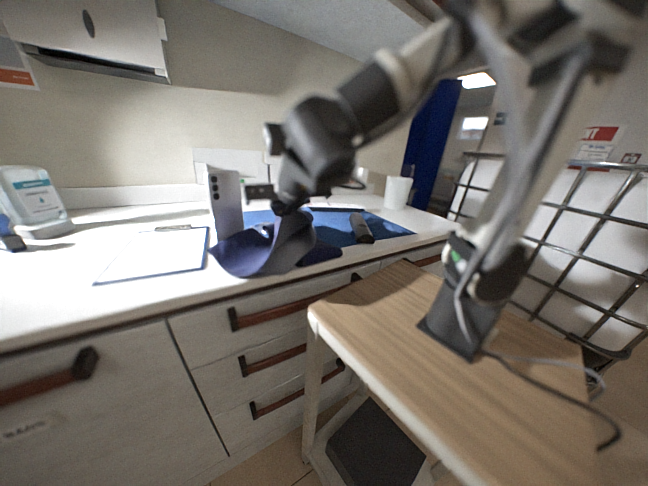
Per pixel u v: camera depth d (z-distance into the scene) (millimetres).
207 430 471
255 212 671
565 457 175
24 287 260
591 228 885
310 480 658
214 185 353
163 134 608
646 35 1312
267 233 491
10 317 215
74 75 461
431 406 213
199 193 725
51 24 359
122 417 330
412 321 333
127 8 402
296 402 650
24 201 348
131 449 370
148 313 267
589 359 941
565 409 216
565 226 967
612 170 1582
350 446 578
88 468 335
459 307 267
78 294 262
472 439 187
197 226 522
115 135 549
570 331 988
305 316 479
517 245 206
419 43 156
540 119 184
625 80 1435
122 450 359
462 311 264
